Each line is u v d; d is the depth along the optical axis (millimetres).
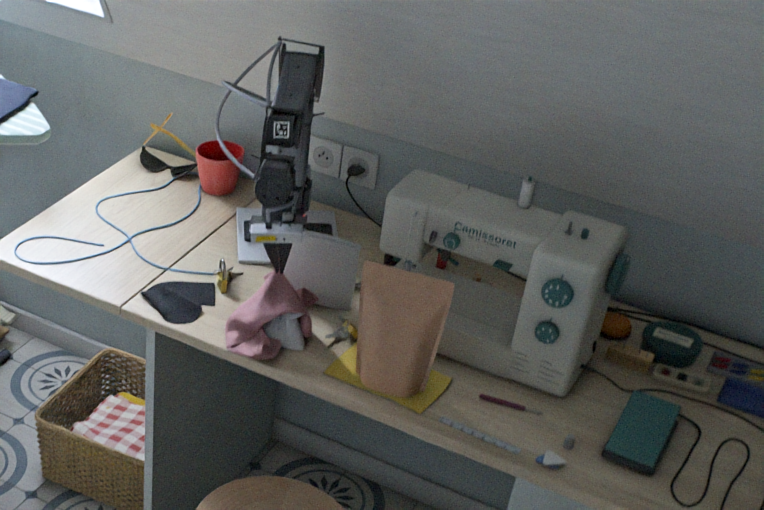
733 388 2272
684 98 2088
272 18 2477
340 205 2760
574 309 2108
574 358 2162
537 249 2099
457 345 2277
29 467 3111
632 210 2395
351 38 2403
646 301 2478
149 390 2525
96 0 2804
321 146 2696
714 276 2375
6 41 3046
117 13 2743
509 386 2252
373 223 2700
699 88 2053
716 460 2111
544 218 2177
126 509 2984
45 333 3523
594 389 2256
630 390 2243
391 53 2379
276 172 2093
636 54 2062
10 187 3307
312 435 3160
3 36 3043
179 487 2816
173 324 2362
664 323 2376
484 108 2373
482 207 2199
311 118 2413
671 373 2300
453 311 2308
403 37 2324
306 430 3168
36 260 2524
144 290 2451
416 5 2235
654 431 2098
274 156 2175
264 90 2697
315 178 2759
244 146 2819
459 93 2374
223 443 2955
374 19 2324
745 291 2357
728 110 2060
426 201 2207
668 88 2088
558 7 2065
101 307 2432
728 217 2274
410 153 2595
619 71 2114
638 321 2439
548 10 2082
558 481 2050
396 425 2173
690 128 2138
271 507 2367
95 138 3052
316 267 2384
